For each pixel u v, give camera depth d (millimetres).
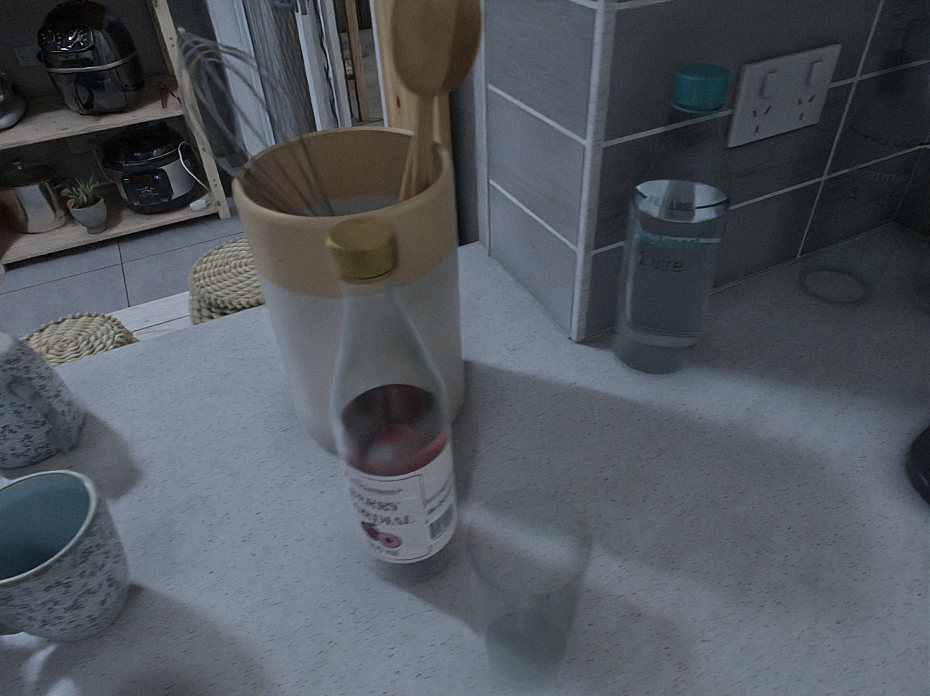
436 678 421
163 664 434
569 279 644
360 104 3508
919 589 455
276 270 454
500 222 744
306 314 468
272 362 669
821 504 512
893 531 491
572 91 541
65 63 2288
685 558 480
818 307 705
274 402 623
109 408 626
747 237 706
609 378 632
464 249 825
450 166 471
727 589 460
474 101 726
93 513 407
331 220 416
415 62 377
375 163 550
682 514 509
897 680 409
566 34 525
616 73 510
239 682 423
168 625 455
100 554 412
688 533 496
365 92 3484
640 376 632
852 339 663
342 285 446
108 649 443
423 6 358
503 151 684
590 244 601
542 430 583
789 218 722
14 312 2295
